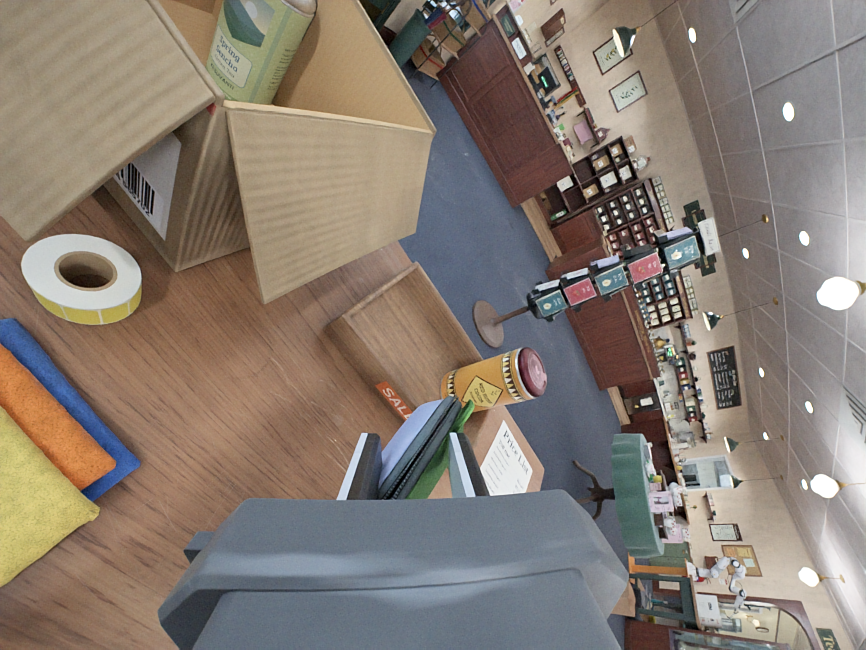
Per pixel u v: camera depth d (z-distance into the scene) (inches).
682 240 54.46
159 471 6.62
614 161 172.88
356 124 7.12
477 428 16.19
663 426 206.84
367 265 14.88
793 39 62.64
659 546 83.02
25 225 3.75
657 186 176.02
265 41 8.61
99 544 5.37
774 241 114.06
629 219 195.33
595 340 175.59
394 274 16.38
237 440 8.36
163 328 7.44
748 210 127.31
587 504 121.63
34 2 3.03
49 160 3.62
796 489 165.30
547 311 75.67
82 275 6.18
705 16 92.81
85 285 6.20
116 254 6.16
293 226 6.98
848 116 57.45
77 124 3.59
